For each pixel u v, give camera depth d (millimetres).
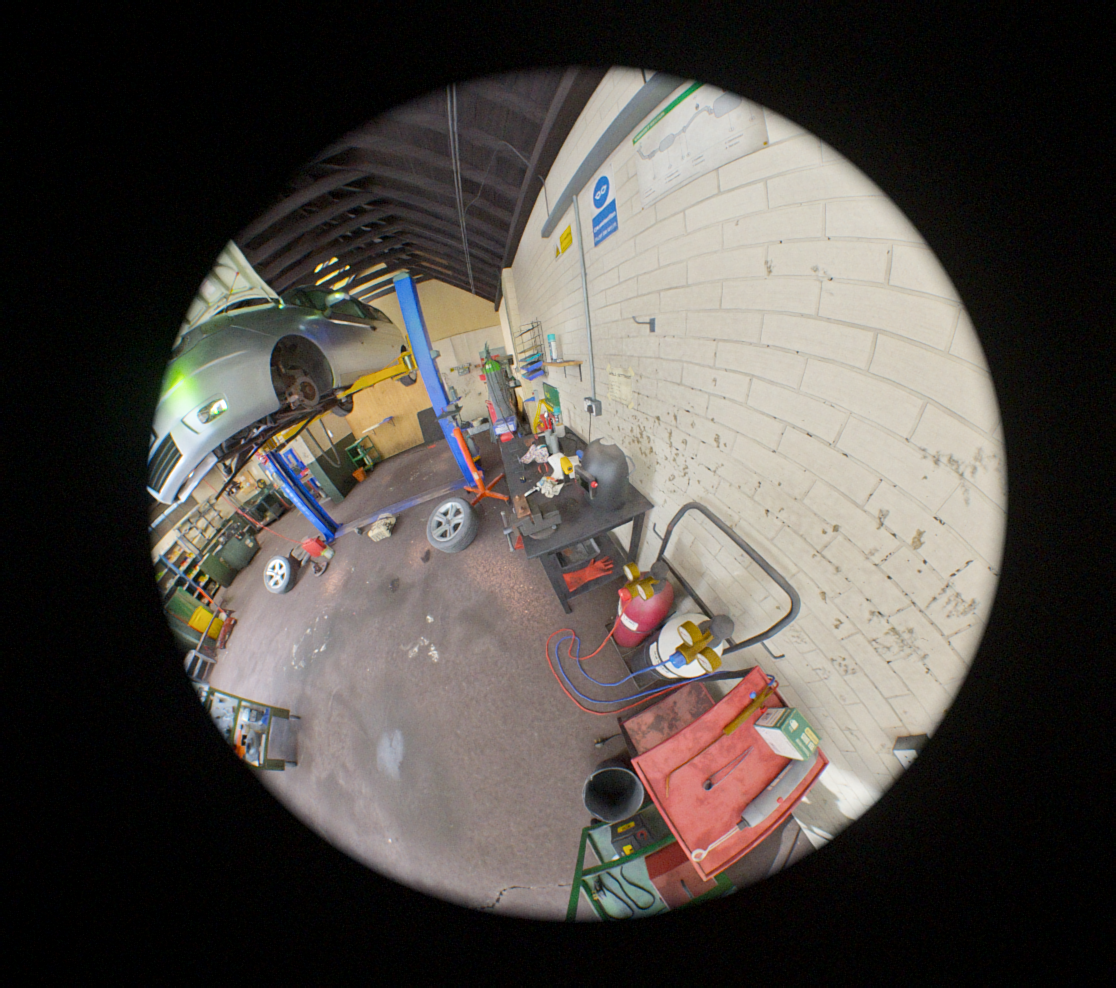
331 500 3151
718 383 435
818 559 292
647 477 925
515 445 1529
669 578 994
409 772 419
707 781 197
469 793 412
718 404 462
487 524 2150
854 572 208
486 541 1962
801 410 269
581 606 1397
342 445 3228
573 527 845
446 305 3165
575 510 921
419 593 1506
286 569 1299
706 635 371
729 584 597
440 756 560
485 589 1549
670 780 229
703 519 660
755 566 480
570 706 875
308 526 2455
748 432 409
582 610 1372
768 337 267
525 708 867
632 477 1056
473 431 4484
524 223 864
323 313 685
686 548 797
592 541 1494
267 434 708
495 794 434
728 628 341
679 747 299
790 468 330
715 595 678
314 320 606
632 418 872
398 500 2733
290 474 1508
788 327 220
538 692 948
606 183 289
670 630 504
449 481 2962
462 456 2552
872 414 142
